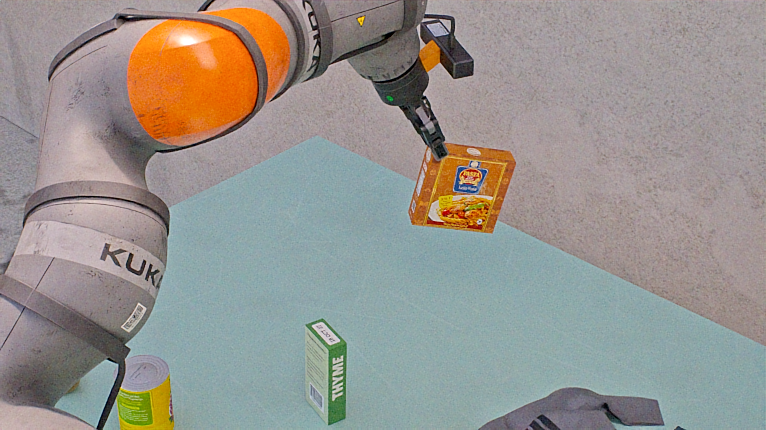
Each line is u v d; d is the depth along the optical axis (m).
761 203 2.067
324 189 2.132
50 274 0.965
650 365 1.722
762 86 1.972
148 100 1.031
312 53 1.233
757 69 1.966
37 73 3.747
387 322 1.791
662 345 1.764
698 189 2.148
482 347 1.746
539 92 2.319
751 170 2.054
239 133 3.098
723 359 1.740
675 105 2.109
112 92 1.045
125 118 1.052
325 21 1.232
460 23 2.391
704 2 1.984
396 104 1.510
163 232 1.033
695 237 2.197
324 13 1.231
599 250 2.379
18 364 0.953
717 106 2.049
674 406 1.644
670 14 2.039
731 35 1.974
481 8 2.335
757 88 1.980
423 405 1.629
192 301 1.821
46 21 3.571
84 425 0.955
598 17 2.147
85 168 1.023
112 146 1.067
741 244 2.132
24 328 0.954
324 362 1.532
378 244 1.979
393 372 1.688
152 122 1.044
